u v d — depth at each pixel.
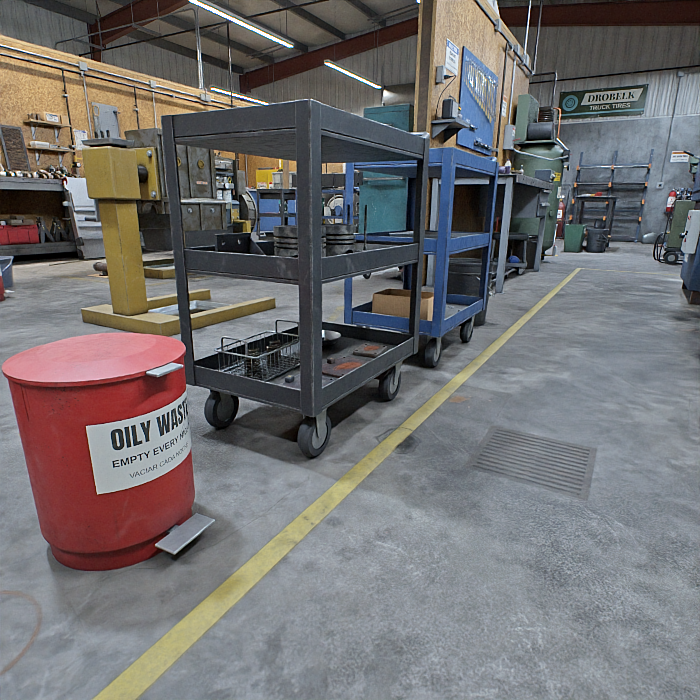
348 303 2.111
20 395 0.800
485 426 1.512
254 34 11.958
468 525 1.039
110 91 6.778
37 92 5.989
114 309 2.615
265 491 1.153
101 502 0.846
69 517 0.850
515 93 5.813
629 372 2.034
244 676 0.700
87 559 0.888
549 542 0.990
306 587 0.864
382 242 1.699
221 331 2.601
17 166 5.878
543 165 5.764
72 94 6.348
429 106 3.739
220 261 1.220
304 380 1.175
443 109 3.753
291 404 1.221
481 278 2.458
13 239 5.301
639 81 9.780
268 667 0.714
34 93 5.962
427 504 1.111
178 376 0.916
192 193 2.716
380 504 1.108
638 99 9.832
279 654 0.735
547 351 2.318
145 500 0.885
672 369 2.081
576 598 0.848
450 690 0.684
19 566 0.905
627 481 1.216
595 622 0.800
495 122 5.283
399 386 1.741
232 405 1.490
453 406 1.661
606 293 3.952
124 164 2.363
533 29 10.462
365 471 1.239
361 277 4.654
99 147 2.315
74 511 0.846
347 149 1.299
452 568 0.915
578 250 7.659
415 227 1.629
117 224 2.430
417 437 1.434
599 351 2.330
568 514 1.082
